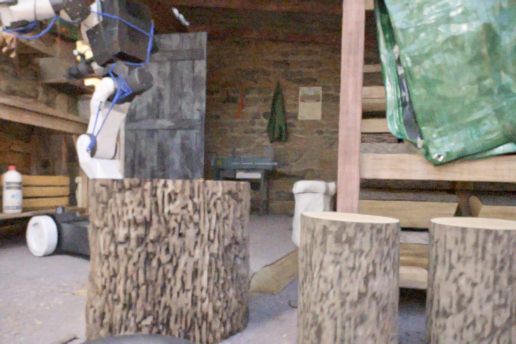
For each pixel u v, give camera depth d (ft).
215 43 15.724
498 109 2.865
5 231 7.413
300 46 15.030
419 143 3.019
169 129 12.324
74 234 5.346
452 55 2.855
